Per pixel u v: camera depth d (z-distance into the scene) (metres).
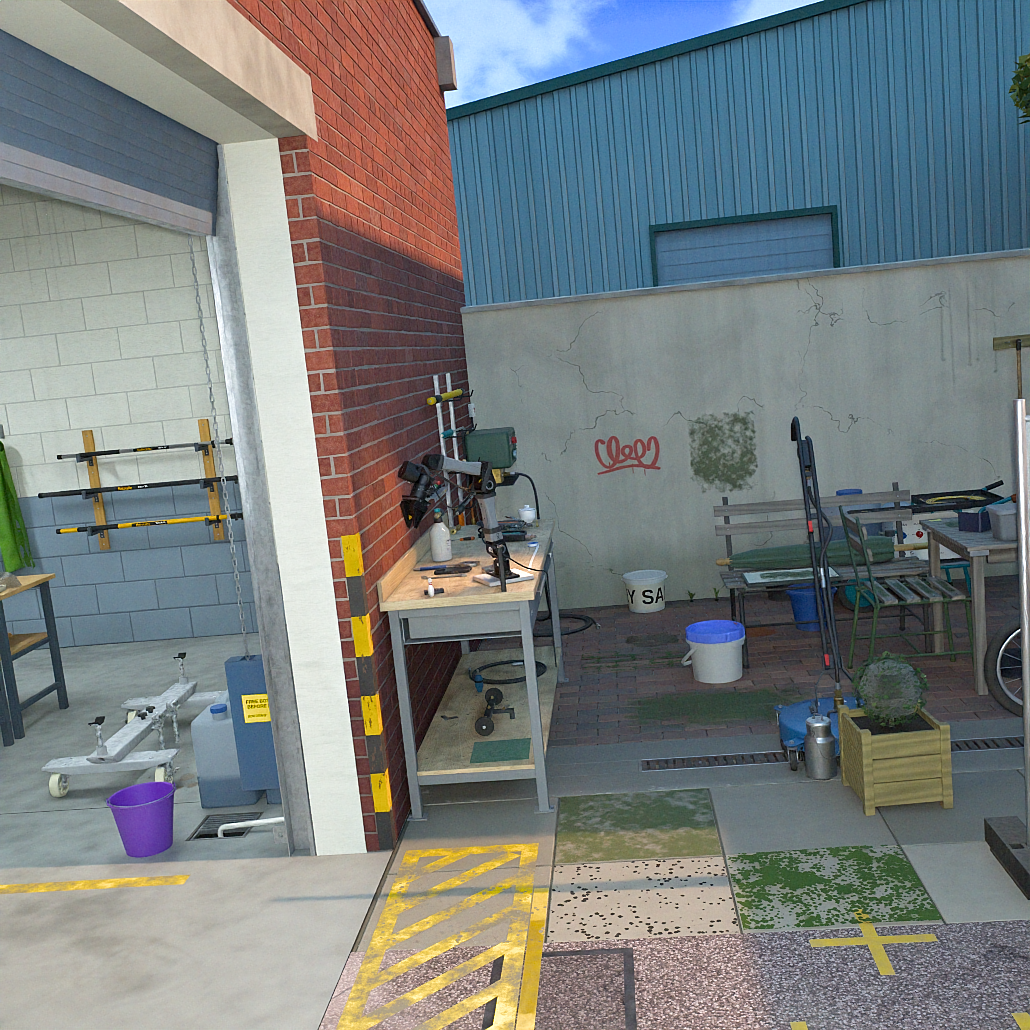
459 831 4.260
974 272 7.170
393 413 4.857
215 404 7.715
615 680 5.982
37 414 7.831
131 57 2.704
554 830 4.187
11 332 7.754
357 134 4.601
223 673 6.924
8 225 7.639
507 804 4.471
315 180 3.839
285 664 4.064
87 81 2.863
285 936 3.591
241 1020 3.143
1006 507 5.218
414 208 5.897
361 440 4.201
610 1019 2.977
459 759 4.472
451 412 6.543
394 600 4.271
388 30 5.566
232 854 4.255
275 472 3.954
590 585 7.697
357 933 3.565
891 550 6.089
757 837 3.962
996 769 4.340
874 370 7.317
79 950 3.633
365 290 4.493
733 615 6.427
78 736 5.930
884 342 7.284
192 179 3.625
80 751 5.675
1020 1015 2.822
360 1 4.902
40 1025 3.219
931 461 7.378
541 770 4.335
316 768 4.117
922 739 4.005
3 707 5.843
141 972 3.457
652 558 7.632
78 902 3.979
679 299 7.348
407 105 5.954
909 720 4.102
